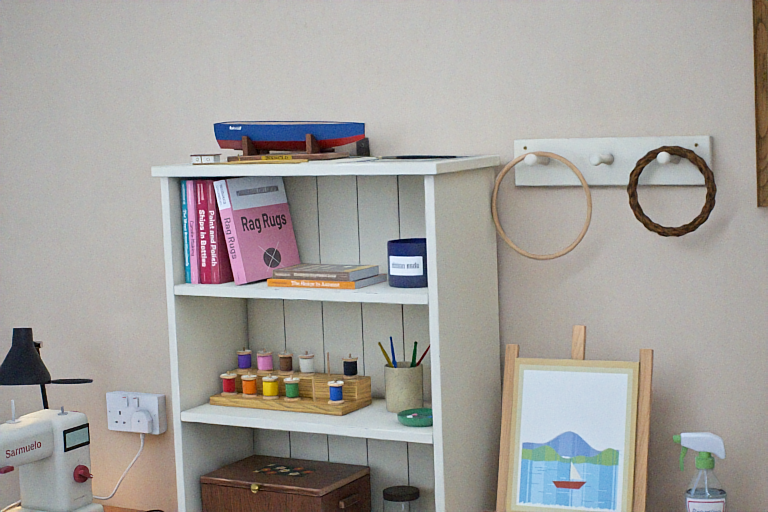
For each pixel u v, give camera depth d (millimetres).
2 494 3661
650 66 2727
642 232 2771
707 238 2711
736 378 2713
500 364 2947
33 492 3124
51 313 3516
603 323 2829
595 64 2779
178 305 2983
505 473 2777
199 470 3056
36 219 3506
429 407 2944
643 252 2774
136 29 3298
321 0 3056
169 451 3386
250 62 3159
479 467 2843
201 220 2952
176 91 3263
